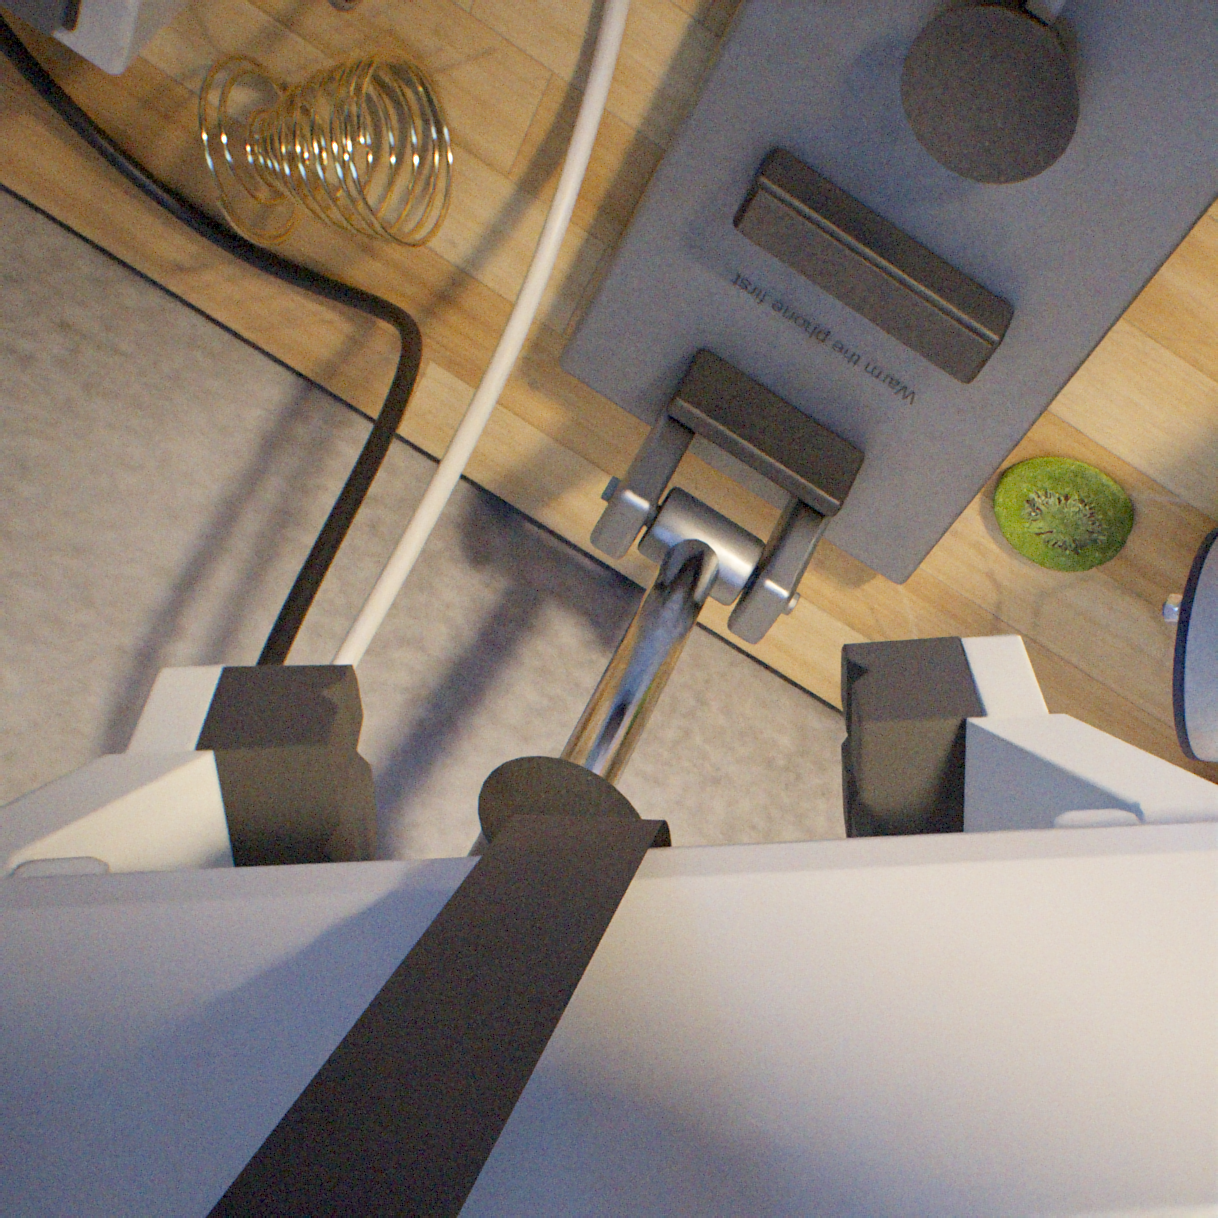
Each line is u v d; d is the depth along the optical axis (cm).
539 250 63.9
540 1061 11.3
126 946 12.2
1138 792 15.2
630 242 64.7
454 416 74.6
